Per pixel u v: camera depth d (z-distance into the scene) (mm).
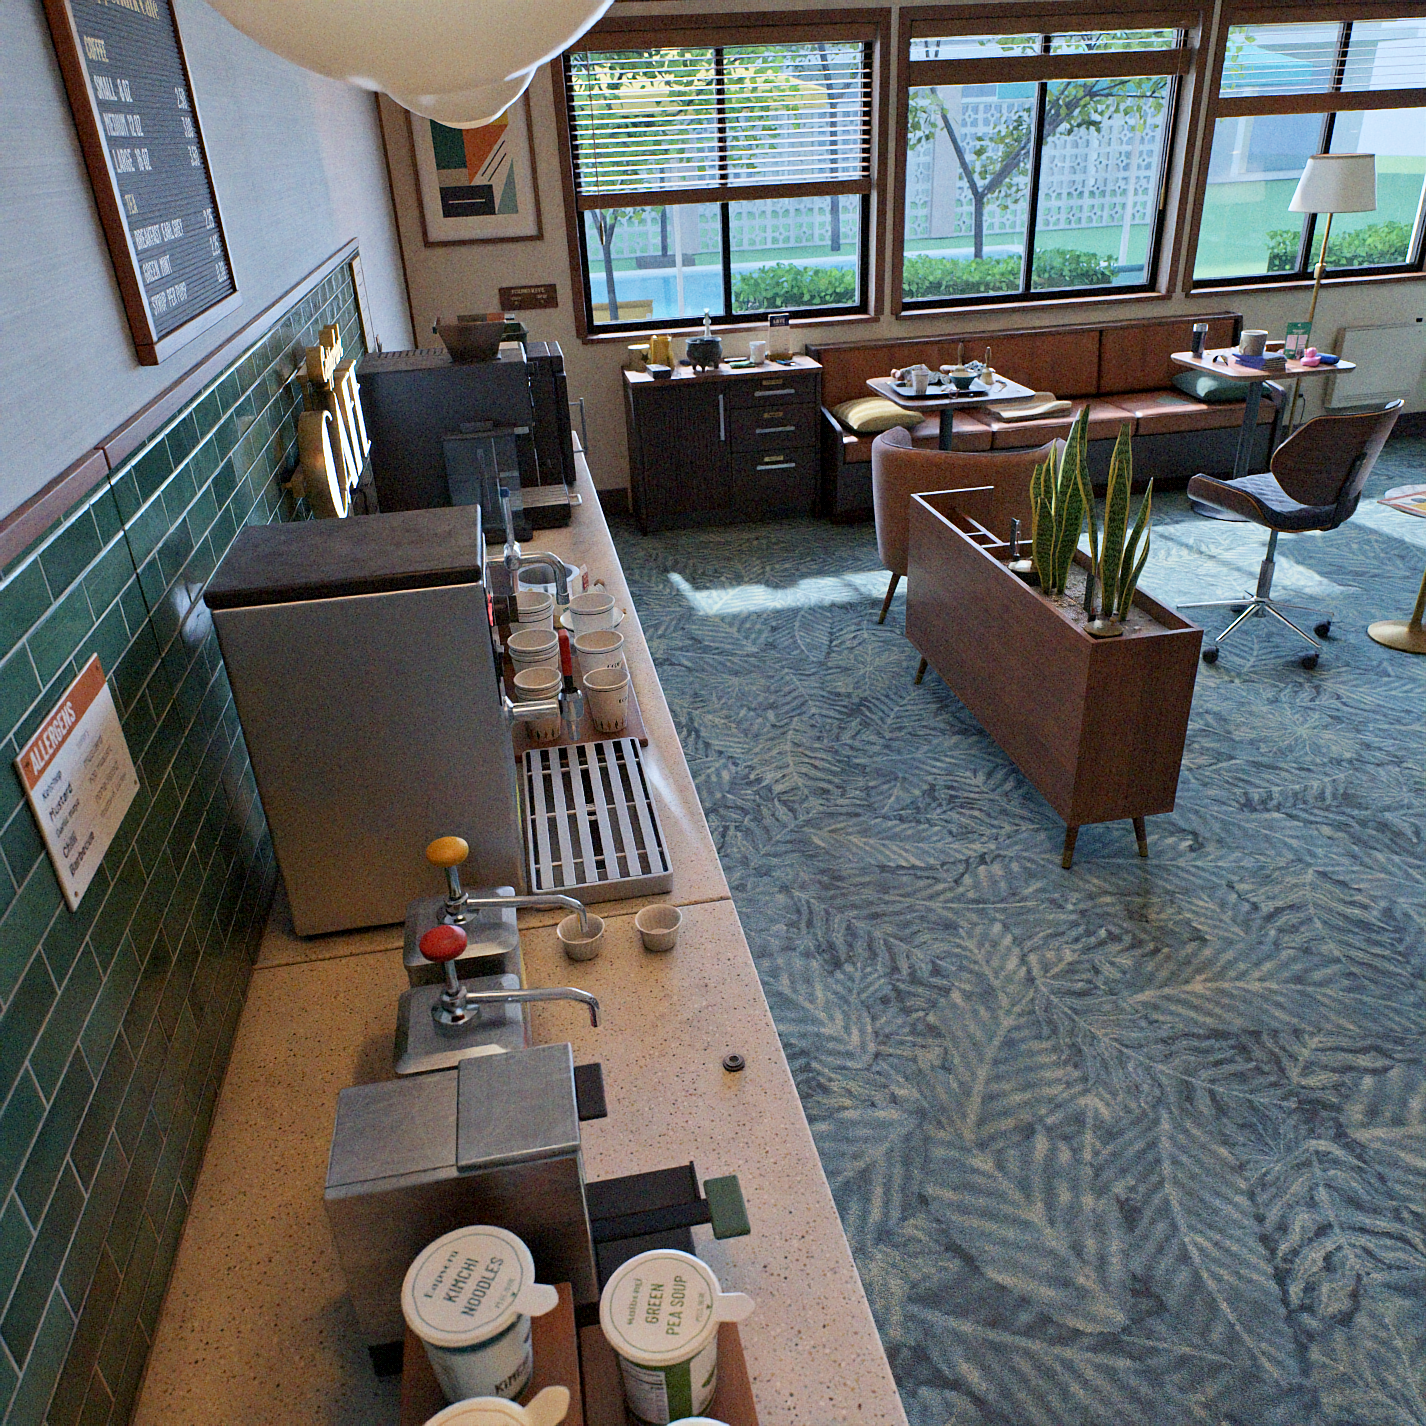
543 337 5651
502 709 1468
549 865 1571
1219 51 5616
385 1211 877
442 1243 819
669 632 4658
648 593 5060
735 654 4436
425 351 3023
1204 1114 2318
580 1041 1311
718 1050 1289
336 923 1484
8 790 867
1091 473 5878
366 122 4499
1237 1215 2105
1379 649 4218
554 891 1521
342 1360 980
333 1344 994
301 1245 1085
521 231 5403
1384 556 5062
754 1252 1056
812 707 4005
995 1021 2582
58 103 1179
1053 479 2981
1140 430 5806
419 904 1265
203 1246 1088
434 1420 706
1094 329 6011
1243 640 4342
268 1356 986
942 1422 1796
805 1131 1180
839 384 5862
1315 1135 2259
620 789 1744
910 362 5886
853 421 5592
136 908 1092
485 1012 1103
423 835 1449
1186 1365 1859
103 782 1038
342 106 3741
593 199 5431
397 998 1391
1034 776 3141
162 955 1145
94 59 1258
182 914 1218
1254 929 2828
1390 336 6395
